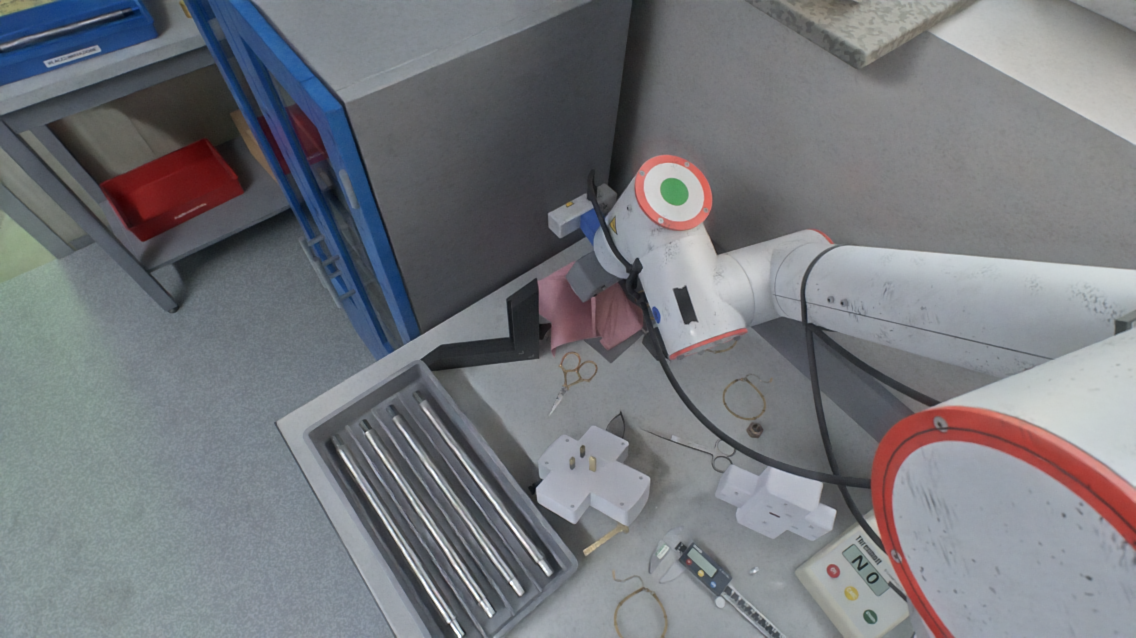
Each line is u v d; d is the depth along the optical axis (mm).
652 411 815
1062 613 172
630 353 863
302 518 1566
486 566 697
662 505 746
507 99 661
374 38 589
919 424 205
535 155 762
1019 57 487
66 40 1342
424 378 818
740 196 790
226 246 2046
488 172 727
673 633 669
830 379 810
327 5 618
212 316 1893
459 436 782
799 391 839
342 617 1444
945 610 219
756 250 574
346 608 1455
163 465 1630
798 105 645
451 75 590
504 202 790
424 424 789
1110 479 149
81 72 1289
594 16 658
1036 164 491
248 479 1617
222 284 1960
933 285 392
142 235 1783
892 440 220
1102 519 153
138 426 1688
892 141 580
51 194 1429
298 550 1523
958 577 208
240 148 2035
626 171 974
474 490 744
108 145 1854
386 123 580
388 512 713
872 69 559
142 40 1348
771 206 755
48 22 1374
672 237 554
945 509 204
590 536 723
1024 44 498
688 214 555
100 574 1478
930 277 397
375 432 767
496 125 679
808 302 507
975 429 183
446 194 706
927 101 534
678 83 773
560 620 672
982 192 537
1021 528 177
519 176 771
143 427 1687
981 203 543
